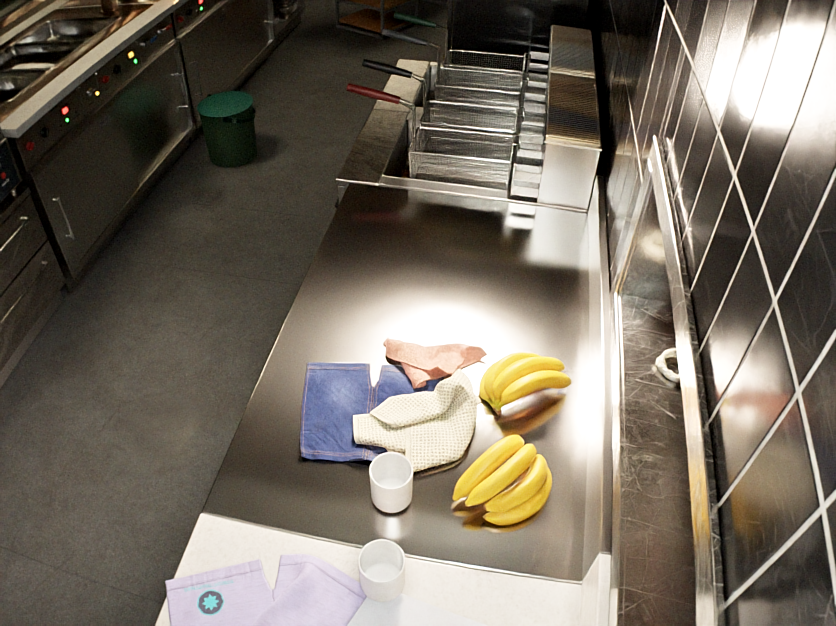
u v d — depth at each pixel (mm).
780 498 455
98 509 2099
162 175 3534
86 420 2363
